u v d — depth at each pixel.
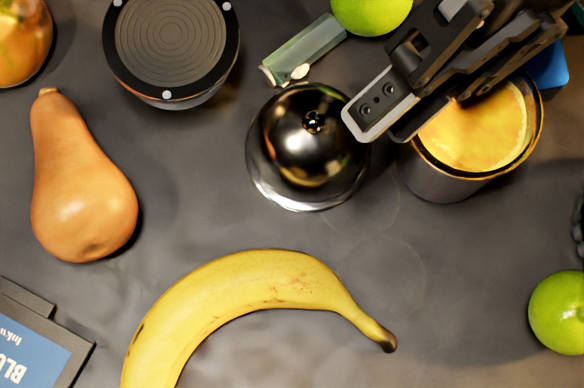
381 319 0.809
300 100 0.769
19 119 0.830
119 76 0.750
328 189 0.783
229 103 0.835
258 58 0.841
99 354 0.801
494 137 0.723
